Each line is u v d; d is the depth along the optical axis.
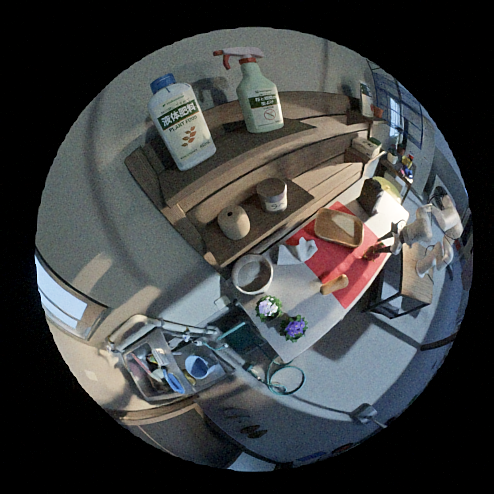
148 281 0.531
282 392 0.988
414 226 0.332
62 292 0.182
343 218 0.787
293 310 0.642
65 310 0.197
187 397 0.982
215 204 0.458
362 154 0.561
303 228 0.811
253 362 1.173
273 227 0.450
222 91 0.233
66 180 0.089
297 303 0.652
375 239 0.694
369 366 0.886
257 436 0.660
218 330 1.407
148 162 0.242
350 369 0.950
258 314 0.589
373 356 0.929
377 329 1.058
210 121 0.266
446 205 0.187
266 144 0.247
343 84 0.286
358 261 0.669
